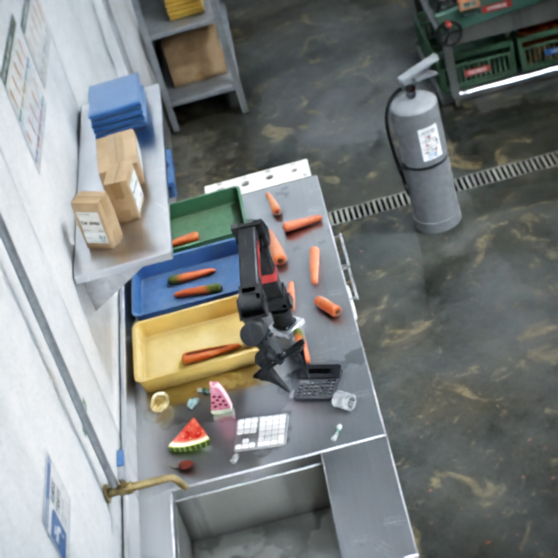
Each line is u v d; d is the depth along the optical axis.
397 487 3.257
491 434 4.596
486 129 6.273
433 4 6.387
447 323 5.158
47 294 3.125
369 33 7.446
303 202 4.446
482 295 5.245
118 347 3.870
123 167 3.598
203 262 4.286
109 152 3.812
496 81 6.538
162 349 3.964
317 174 6.321
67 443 2.929
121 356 3.820
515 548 4.149
